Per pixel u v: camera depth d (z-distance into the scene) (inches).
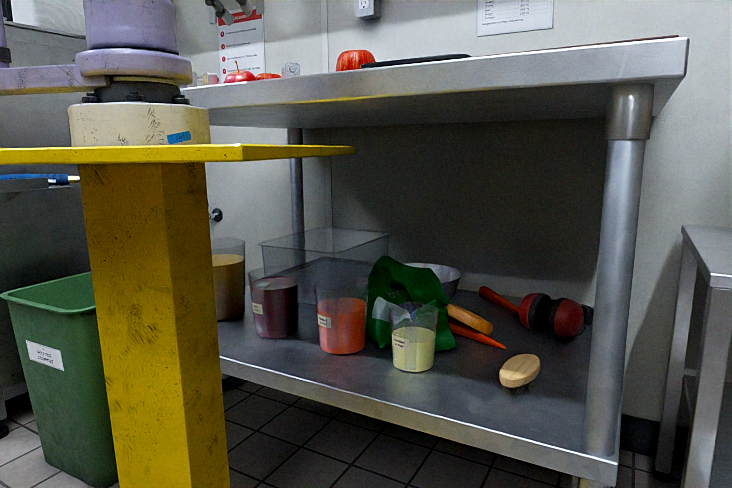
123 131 18.97
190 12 68.47
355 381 32.37
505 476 45.96
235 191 70.19
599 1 43.94
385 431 53.68
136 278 21.08
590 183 47.01
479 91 22.98
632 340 47.60
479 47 49.89
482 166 51.92
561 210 48.76
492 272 53.43
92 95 19.87
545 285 50.85
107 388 22.46
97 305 21.66
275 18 61.58
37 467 47.86
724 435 33.76
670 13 41.49
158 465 22.86
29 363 45.35
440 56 25.66
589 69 20.28
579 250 48.58
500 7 48.11
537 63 21.24
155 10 19.82
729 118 40.77
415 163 55.66
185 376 22.17
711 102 41.19
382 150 57.43
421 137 54.75
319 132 61.33
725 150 41.29
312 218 64.24
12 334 53.23
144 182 20.13
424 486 44.77
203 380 23.88
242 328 42.28
